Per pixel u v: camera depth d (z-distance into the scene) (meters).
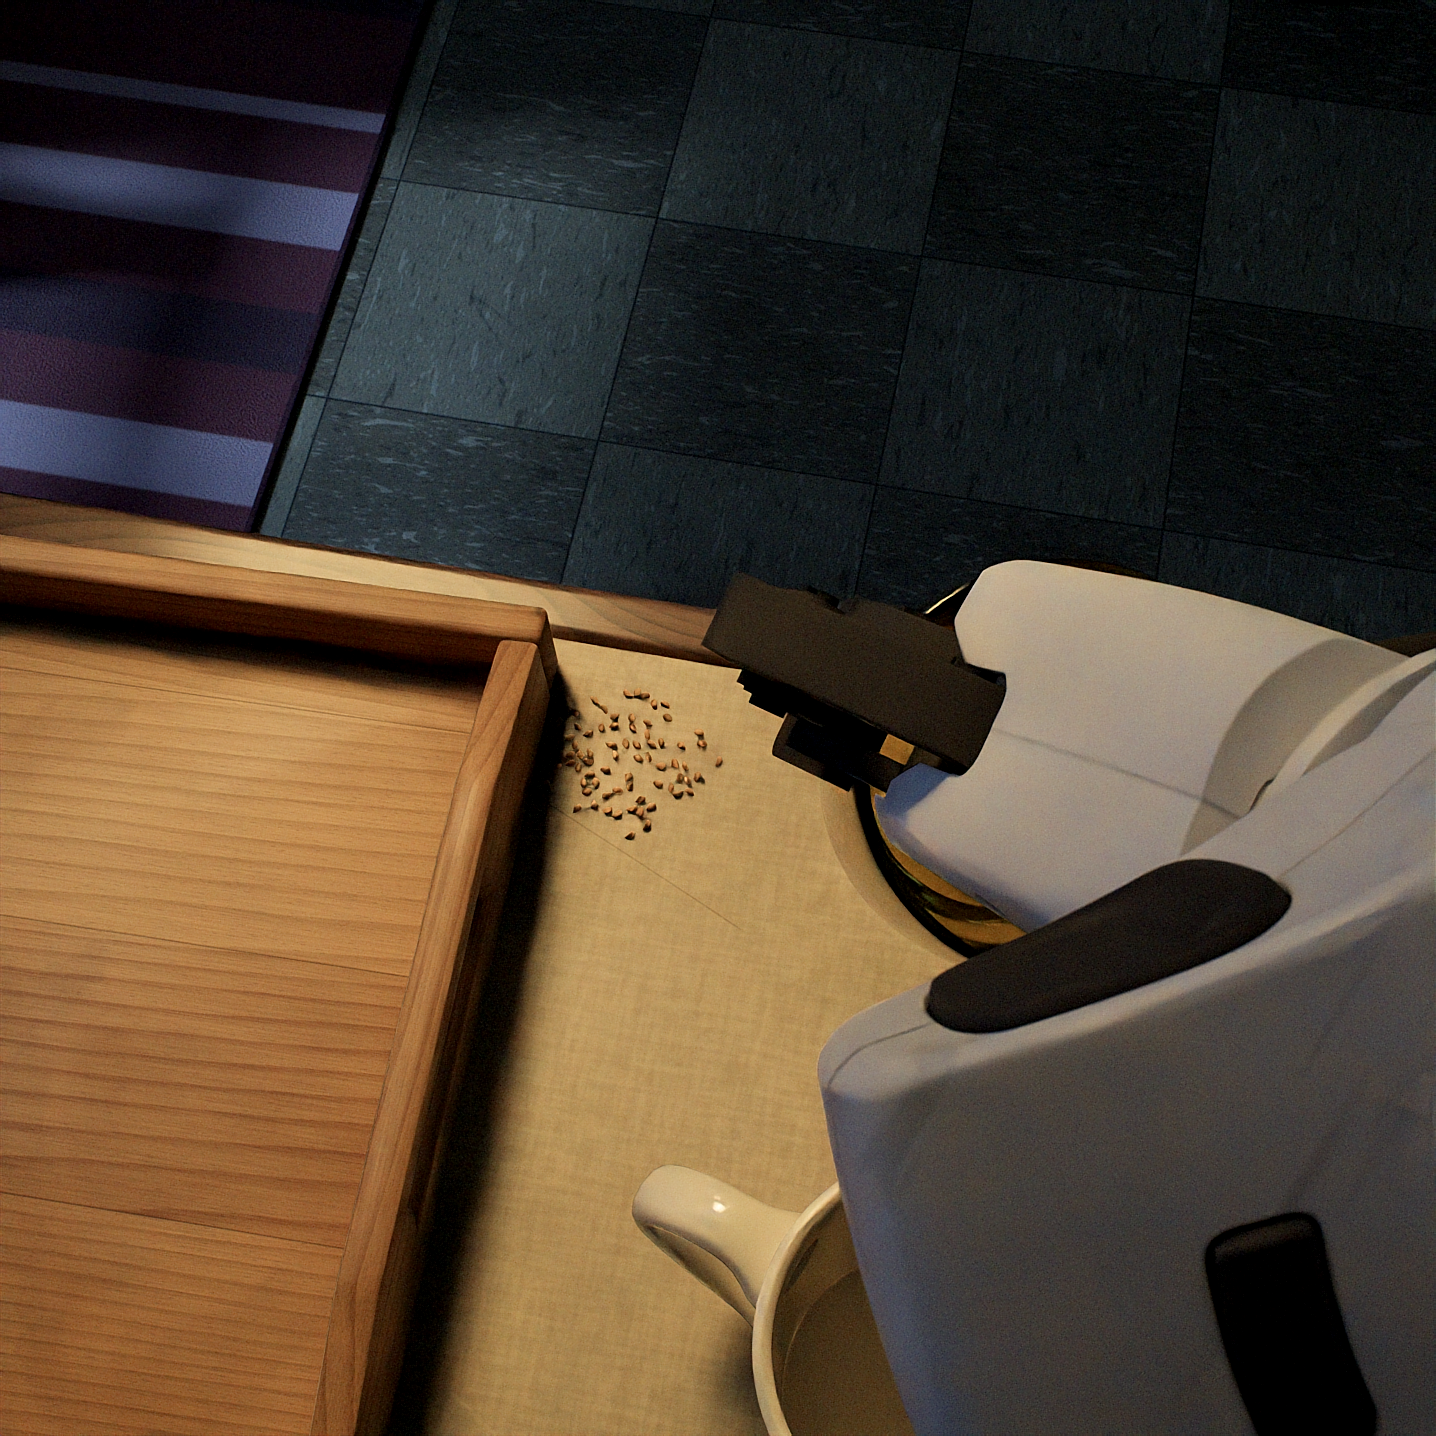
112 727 0.556
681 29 1.835
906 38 1.824
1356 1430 0.169
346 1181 0.503
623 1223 0.506
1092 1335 0.171
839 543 1.612
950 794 0.275
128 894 0.536
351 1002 0.522
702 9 1.844
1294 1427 0.169
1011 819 0.255
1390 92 1.785
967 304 1.703
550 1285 0.500
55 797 0.548
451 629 0.540
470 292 1.721
